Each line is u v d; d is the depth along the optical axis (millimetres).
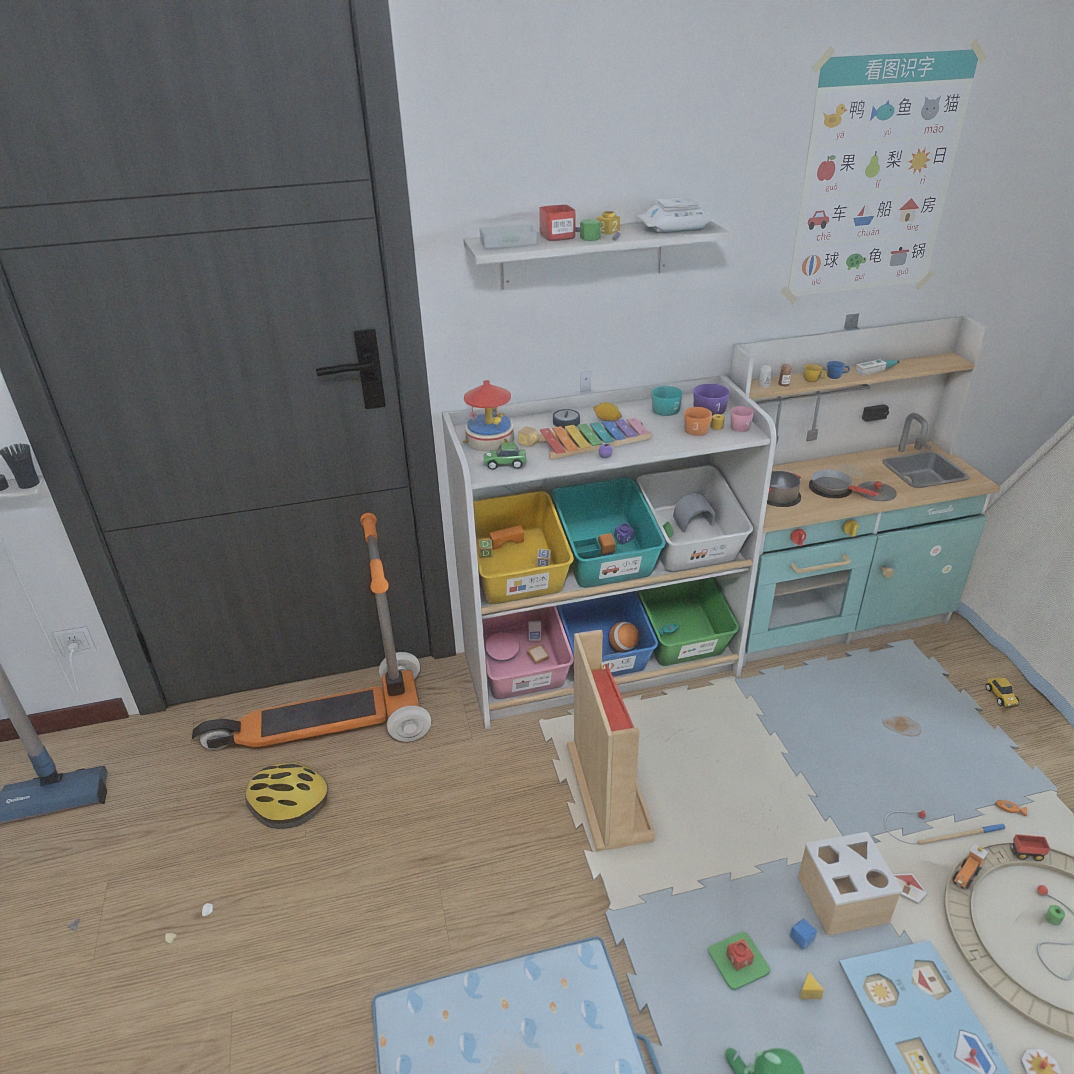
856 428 2540
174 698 2467
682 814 2123
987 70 2063
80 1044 1710
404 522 2340
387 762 2294
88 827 2141
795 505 2352
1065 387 2690
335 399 2097
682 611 2636
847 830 2075
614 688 2008
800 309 2292
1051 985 1756
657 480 2397
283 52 1679
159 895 1980
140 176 1732
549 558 2269
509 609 2193
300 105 1736
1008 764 2231
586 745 2115
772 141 2024
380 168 1827
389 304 2003
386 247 1919
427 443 2213
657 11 1809
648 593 2635
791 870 1988
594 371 2236
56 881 2017
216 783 2247
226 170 1765
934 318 2419
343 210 1865
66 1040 1717
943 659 2578
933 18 1963
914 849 2027
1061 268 2437
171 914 1940
